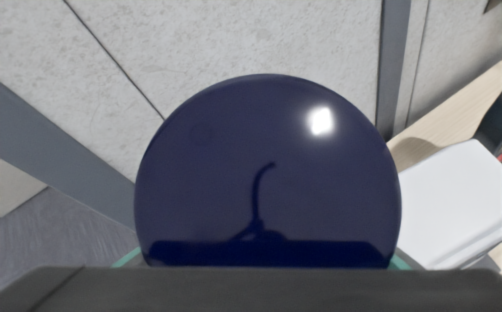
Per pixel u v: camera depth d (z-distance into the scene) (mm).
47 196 1673
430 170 265
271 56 306
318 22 307
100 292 59
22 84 213
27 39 197
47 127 238
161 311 53
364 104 453
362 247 104
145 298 57
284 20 286
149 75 256
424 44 426
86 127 259
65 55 215
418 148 520
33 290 60
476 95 536
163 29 236
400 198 107
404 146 528
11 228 1638
